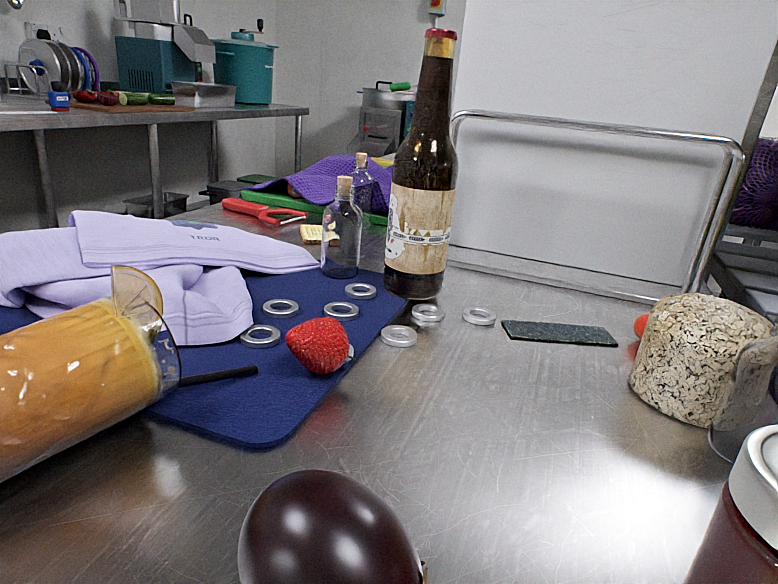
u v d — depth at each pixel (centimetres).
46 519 23.4
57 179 240.4
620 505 27.4
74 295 39.2
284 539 16.9
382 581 16.6
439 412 33.6
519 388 37.2
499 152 60.5
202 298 38.1
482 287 55.4
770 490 17.2
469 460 29.5
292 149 403.6
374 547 17.1
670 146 54.6
